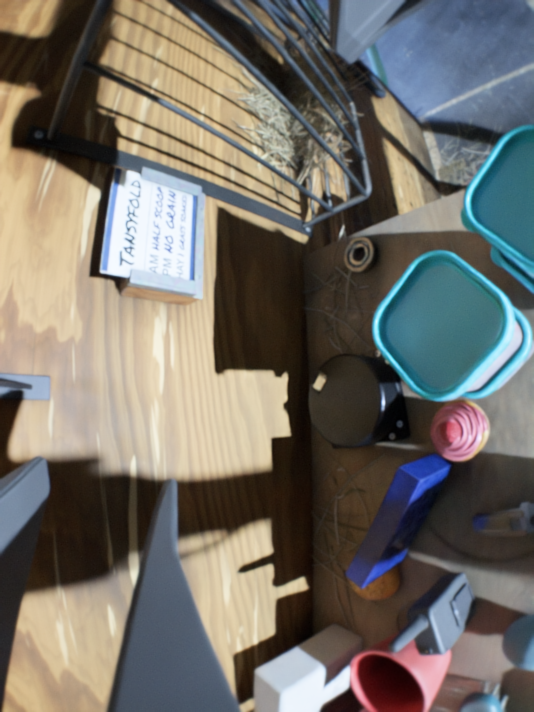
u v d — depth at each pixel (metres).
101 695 0.274
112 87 0.375
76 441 0.321
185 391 0.410
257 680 0.347
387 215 0.821
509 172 0.182
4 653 0.059
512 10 0.826
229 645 0.393
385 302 0.249
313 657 0.377
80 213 0.345
